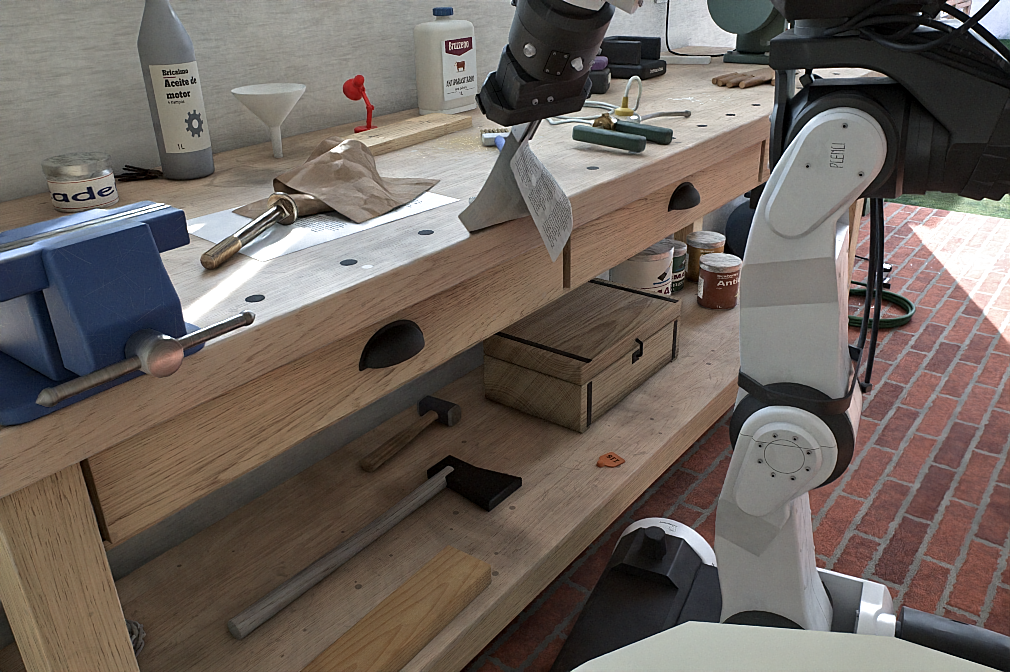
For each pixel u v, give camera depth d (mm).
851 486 1959
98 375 547
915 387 2378
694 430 1841
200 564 1404
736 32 2105
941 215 3819
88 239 566
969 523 1824
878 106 813
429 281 905
